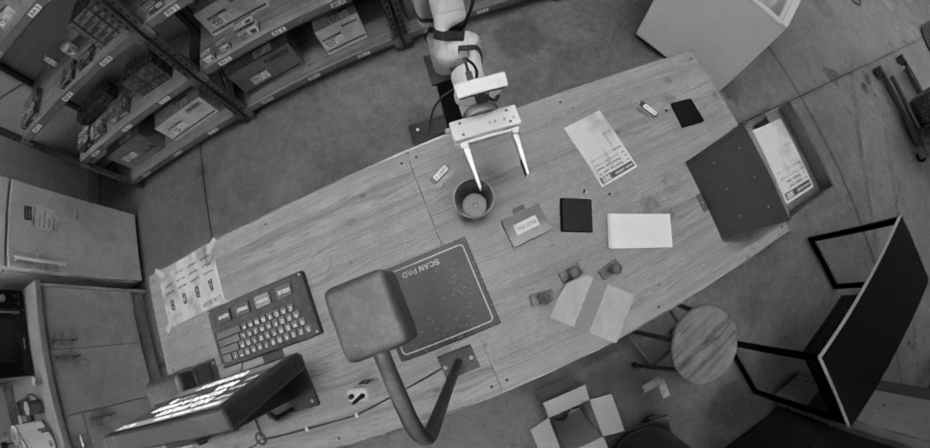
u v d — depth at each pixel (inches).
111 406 48.61
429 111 82.62
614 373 68.88
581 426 58.85
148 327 72.04
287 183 79.70
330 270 37.78
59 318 43.93
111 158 67.79
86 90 58.11
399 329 15.45
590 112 41.18
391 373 15.17
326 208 39.33
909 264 41.84
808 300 69.93
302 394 34.45
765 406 64.81
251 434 33.51
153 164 76.59
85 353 47.68
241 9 59.89
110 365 53.31
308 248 38.36
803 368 66.11
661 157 39.79
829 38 88.80
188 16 60.05
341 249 38.27
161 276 37.81
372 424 34.02
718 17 60.79
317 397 34.51
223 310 35.95
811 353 42.50
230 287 37.49
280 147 81.86
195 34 65.52
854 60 86.92
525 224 37.66
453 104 55.12
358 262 37.92
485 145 40.49
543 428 51.94
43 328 38.36
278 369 24.67
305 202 39.55
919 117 73.47
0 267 32.15
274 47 71.03
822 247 72.75
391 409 34.40
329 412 34.30
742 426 64.16
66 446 32.58
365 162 80.24
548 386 68.20
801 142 28.96
